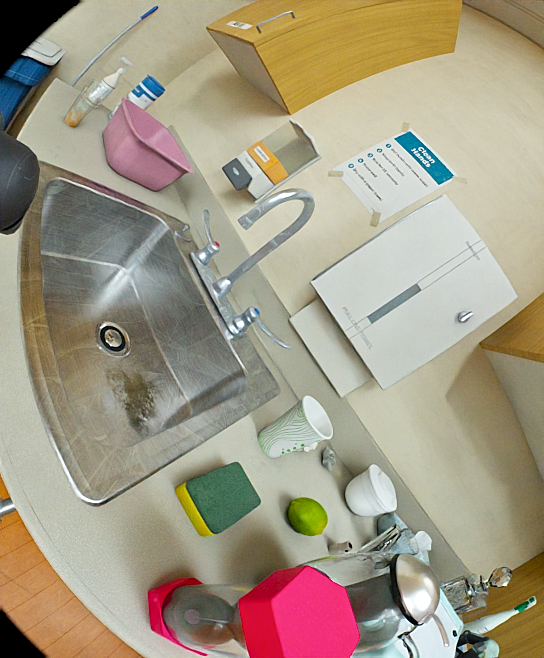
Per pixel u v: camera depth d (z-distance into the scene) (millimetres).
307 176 643
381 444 653
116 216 401
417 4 258
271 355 670
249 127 664
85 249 392
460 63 507
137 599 98
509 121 512
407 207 604
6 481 61
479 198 566
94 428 290
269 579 113
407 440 641
